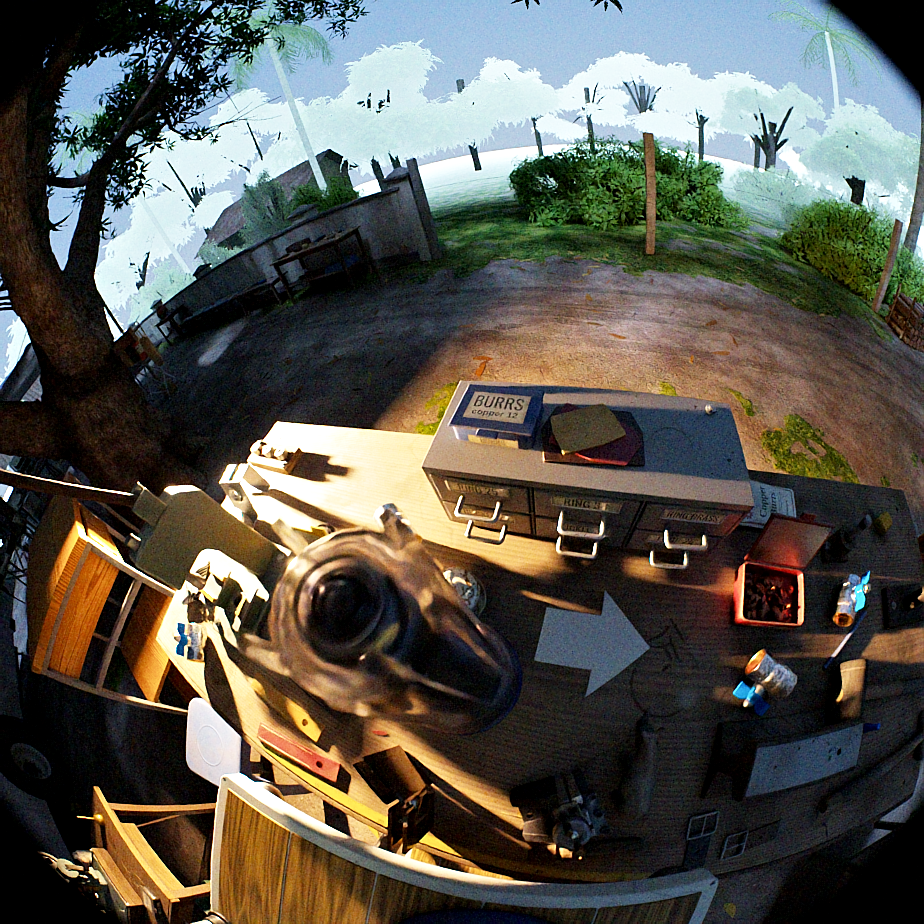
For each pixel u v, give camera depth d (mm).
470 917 67
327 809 686
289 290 4014
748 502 257
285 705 336
